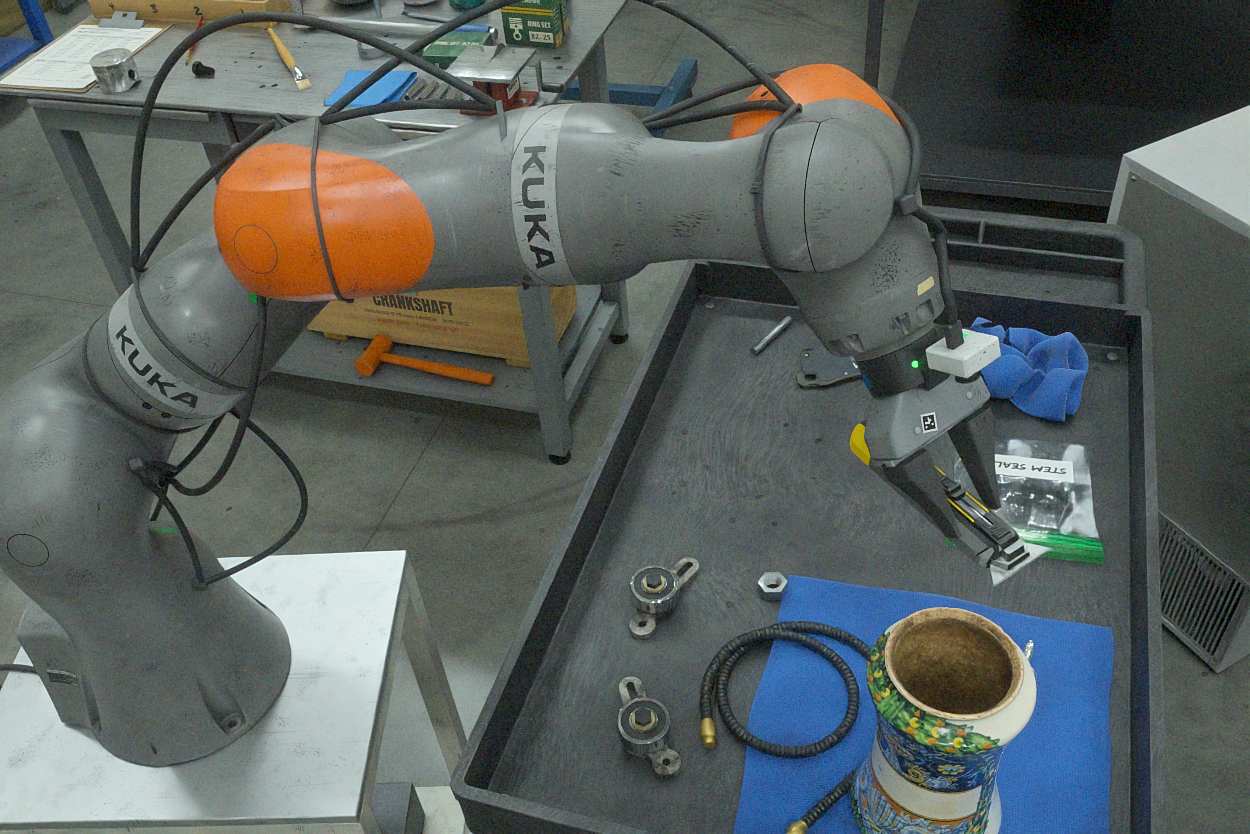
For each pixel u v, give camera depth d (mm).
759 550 1374
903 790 996
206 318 940
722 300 1744
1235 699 2037
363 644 1372
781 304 1721
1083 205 3221
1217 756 1959
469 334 2611
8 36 4768
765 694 1223
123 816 1226
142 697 1223
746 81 898
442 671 1646
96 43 2397
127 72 2207
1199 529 1970
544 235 816
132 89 2222
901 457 821
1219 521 1920
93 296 3272
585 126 806
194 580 1198
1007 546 838
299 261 819
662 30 4284
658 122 871
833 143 727
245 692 1283
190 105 2153
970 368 766
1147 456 1349
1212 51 3362
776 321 1696
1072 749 1147
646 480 1475
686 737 1195
